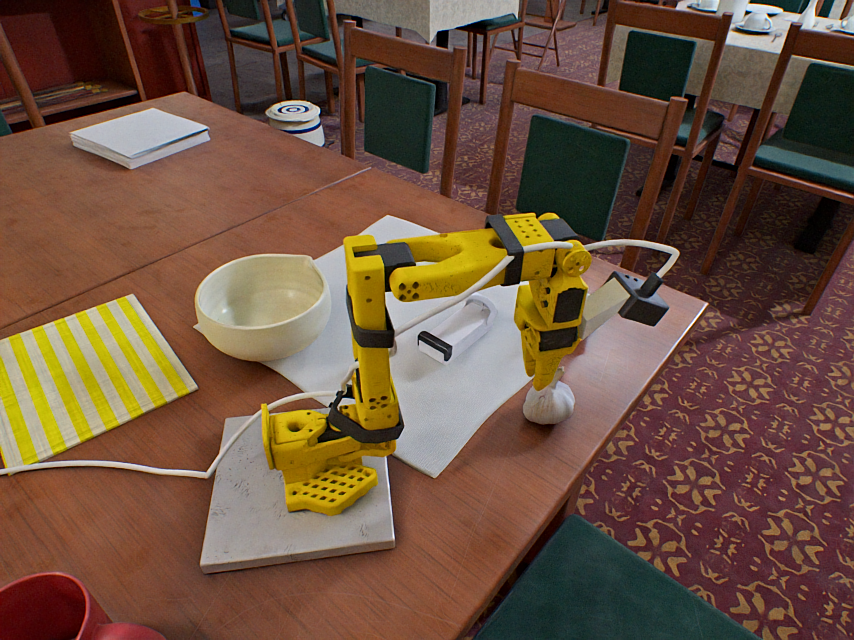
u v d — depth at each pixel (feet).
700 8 8.203
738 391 5.743
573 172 4.204
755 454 5.130
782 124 11.846
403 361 2.370
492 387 2.266
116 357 2.326
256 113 11.473
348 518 1.740
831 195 6.110
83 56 9.300
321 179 3.681
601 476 4.898
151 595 1.600
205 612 1.569
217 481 1.829
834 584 4.212
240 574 1.654
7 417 2.067
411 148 5.106
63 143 4.009
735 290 7.121
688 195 9.152
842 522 4.617
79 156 3.849
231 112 4.580
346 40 5.094
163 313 2.573
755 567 4.298
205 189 3.526
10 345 2.364
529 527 1.797
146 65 10.102
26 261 2.863
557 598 2.524
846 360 6.156
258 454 1.916
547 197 4.421
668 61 6.394
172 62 10.425
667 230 7.453
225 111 4.594
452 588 1.640
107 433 2.038
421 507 1.841
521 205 4.597
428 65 4.659
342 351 2.408
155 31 9.985
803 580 4.229
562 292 1.513
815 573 4.274
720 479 4.909
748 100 6.995
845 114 5.631
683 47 6.218
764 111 6.082
